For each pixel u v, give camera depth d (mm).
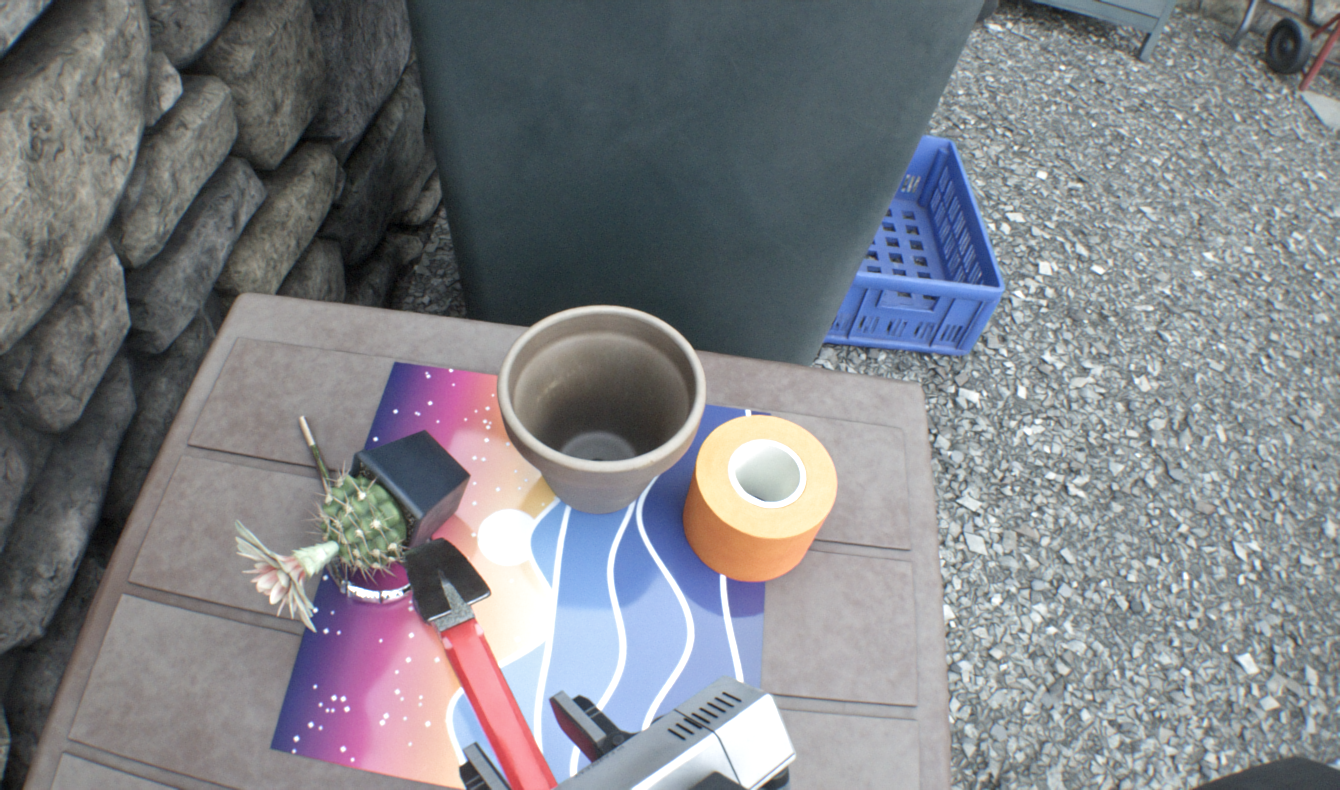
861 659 474
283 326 596
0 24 401
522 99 666
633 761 217
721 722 221
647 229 782
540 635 470
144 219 628
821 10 572
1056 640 1058
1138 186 1725
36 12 431
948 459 1229
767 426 495
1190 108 2000
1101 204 1663
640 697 452
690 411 460
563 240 804
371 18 1019
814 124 661
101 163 528
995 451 1245
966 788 937
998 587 1104
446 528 506
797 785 427
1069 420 1293
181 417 543
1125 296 1490
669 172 721
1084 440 1271
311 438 530
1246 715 991
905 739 445
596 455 538
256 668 442
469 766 318
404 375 573
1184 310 1489
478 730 434
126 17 517
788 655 473
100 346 584
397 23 1108
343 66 974
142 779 395
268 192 896
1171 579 1124
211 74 729
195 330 765
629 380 518
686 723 227
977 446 1247
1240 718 989
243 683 436
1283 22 2191
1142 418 1311
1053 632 1063
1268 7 2386
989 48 2036
